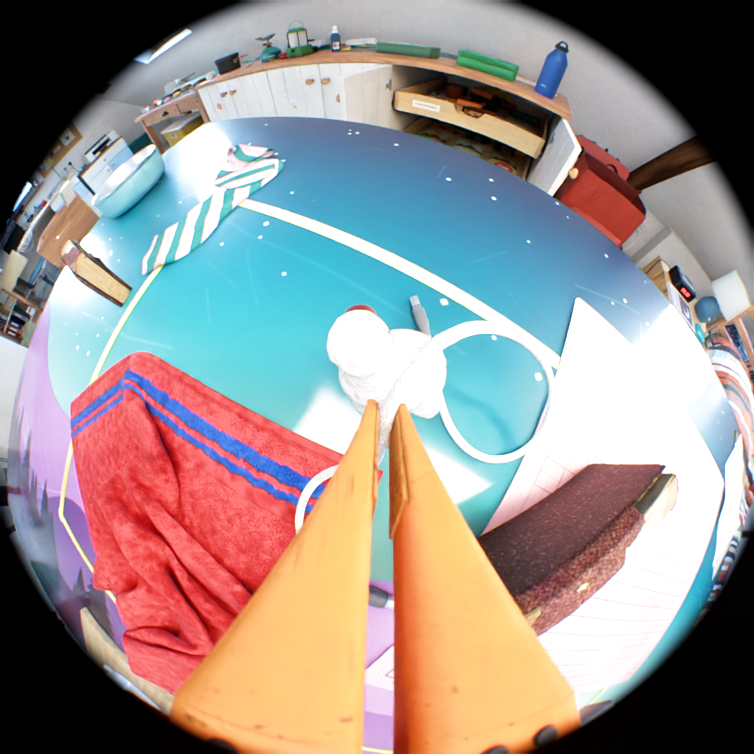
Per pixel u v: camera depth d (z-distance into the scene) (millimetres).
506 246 228
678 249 722
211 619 117
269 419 186
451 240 227
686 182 325
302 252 221
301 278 214
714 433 178
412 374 91
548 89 329
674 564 131
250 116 778
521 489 172
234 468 173
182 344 199
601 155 601
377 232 227
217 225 232
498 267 221
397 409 98
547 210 249
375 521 170
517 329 205
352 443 73
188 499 164
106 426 174
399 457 73
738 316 294
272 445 178
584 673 101
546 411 168
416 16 292
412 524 51
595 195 552
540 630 65
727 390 361
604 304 217
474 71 378
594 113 444
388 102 585
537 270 222
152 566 126
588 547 85
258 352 198
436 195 243
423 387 137
